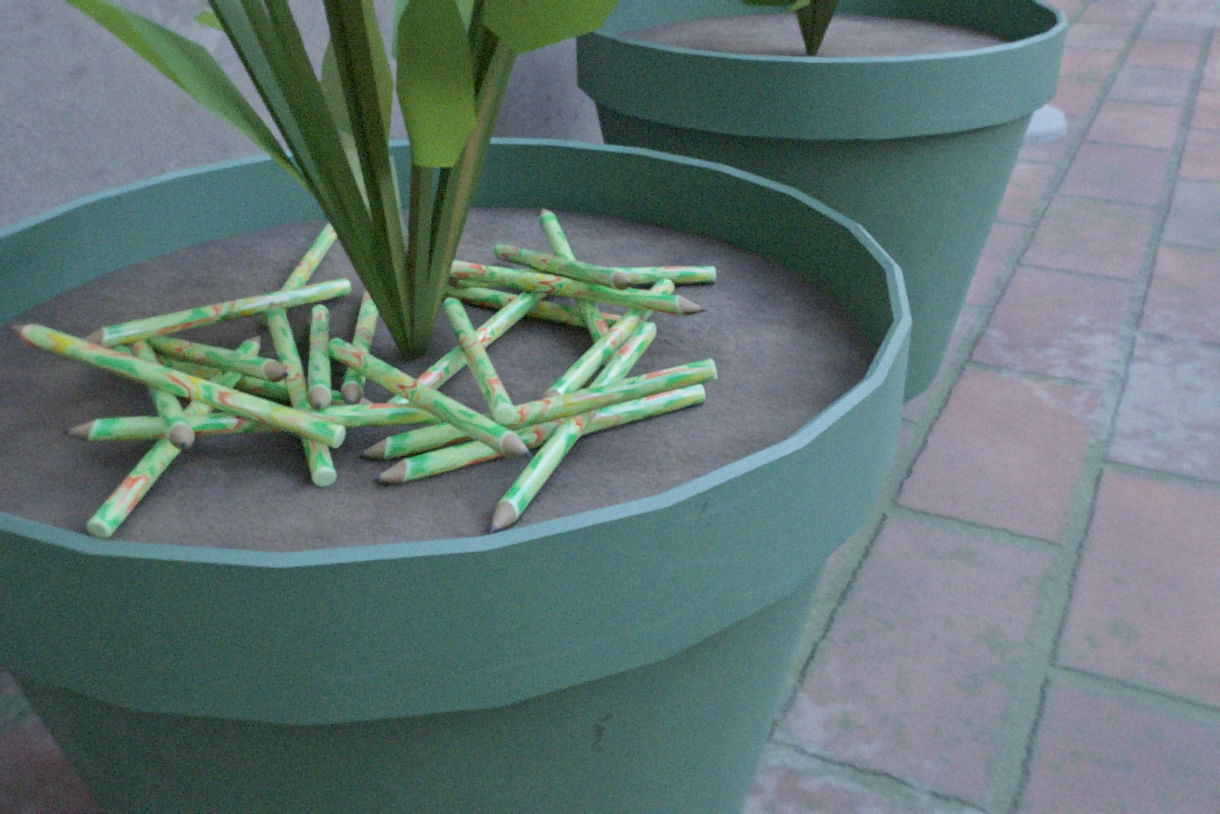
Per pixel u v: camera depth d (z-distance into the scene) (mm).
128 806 398
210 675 311
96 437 391
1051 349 1082
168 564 295
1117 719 663
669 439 413
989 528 830
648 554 317
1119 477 887
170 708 318
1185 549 805
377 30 449
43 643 323
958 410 982
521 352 476
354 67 374
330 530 366
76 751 400
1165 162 1581
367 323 478
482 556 296
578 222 611
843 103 790
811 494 353
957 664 705
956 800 613
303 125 397
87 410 437
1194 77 2003
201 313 470
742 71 793
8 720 674
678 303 466
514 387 449
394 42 479
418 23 353
